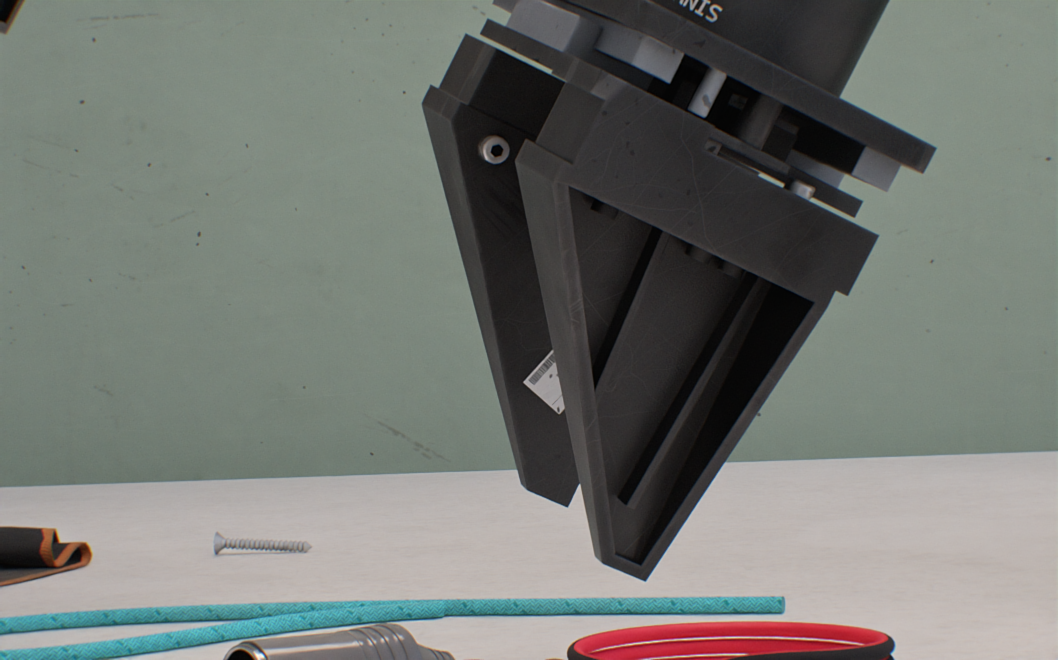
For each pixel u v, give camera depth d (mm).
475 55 601
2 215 1828
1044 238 1725
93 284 1820
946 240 1735
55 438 1826
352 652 611
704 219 535
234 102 1802
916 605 829
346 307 1794
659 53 525
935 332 1737
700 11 547
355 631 621
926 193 1736
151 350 1815
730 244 538
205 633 805
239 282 1805
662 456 563
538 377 612
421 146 1784
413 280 1787
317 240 1796
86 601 946
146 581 1009
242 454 1807
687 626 698
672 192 531
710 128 530
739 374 564
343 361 1795
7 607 937
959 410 1736
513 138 596
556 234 531
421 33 1782
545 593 908
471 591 925
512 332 608
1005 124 1727
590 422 552
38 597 967
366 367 1793
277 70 1797
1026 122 1725
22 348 1828
